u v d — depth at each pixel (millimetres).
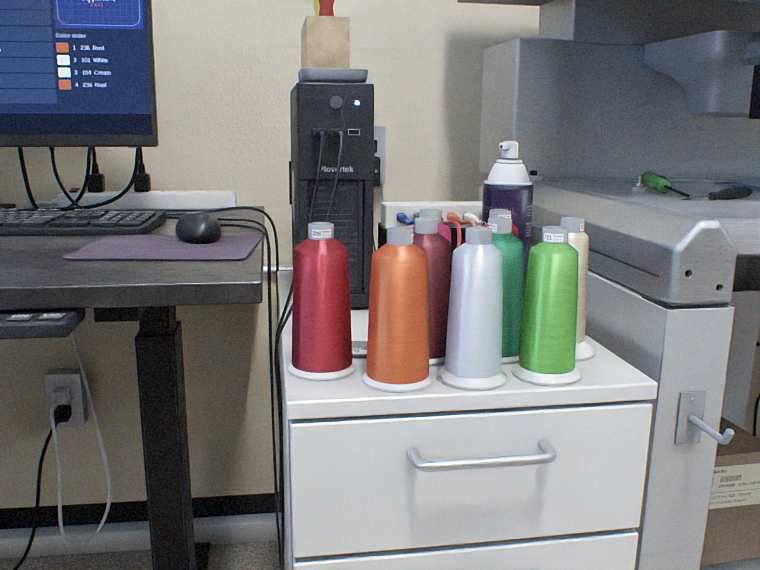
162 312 1083
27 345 1449
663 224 764
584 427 682
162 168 1416
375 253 651
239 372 1535
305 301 672
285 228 1483
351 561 674
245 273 778
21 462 1501
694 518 785
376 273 646
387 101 1459
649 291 766
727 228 732
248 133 1429
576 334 752
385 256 639
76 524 1547
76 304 717
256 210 1297
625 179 1206
